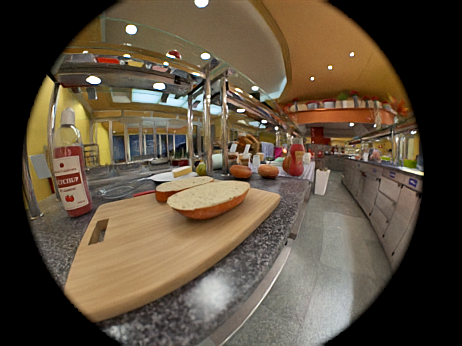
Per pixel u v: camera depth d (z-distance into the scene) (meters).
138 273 0.060
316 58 1.088
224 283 0.075
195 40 1.274
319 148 4.411
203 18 0.816
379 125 0.876
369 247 0.477
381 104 1.010
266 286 0.195
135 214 0.155
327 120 2.191
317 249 0.774
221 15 0.778
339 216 1.162
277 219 0.174
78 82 0.133
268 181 0.415
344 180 2.306
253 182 0.412
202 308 0.051
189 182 0.264
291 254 0.814
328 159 4.714
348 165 1.993
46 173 0.136
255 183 0.398
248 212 0.172
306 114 2.591
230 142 3.361
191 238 0.116
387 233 0.351
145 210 0.172
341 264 0.503
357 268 0.379
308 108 2.506
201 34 1.148
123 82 0.246
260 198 0.223
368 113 1.287
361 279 0.276
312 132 4.563
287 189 0.315
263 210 0.174
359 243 0.594
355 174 1.545
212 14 0.754
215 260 0.097
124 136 3.129
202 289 0.068
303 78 1.806
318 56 1.023
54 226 0.069
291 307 0.352
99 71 0.154
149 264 0.072
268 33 1.058
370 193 0.870
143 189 0.346
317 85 1.901
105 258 0.061
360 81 1.047
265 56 1.687
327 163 4.784
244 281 0.076
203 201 0.141
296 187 0.325
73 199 0.119
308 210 1.532
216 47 1.506
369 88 1.055
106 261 0.058
